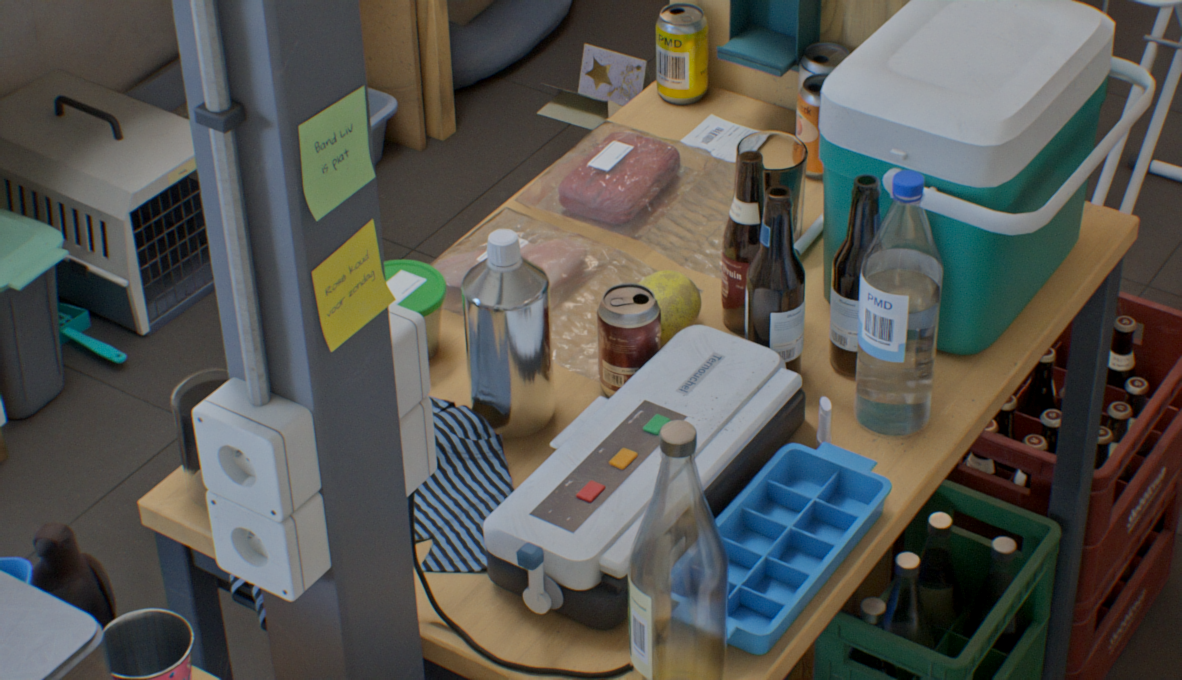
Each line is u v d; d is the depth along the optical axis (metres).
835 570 2.084
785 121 2.749
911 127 2.206
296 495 1.758
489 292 2.160
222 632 2.299
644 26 4.818
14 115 3.985
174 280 4.059
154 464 3.643
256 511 1.767
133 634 1.931
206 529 2.151
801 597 2.010
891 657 2.639
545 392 2.239
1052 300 2.435
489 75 4.598
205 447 1.760
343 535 1.821
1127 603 3.194
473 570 2.093
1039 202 2.323
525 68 4.678
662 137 2.723
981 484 2.972
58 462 3.651
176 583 2.235
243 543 1.820
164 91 4.442
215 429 1.740
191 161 3.867
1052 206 2.201
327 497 1.791
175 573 2.226
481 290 2.164
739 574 2.081
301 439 1.739
